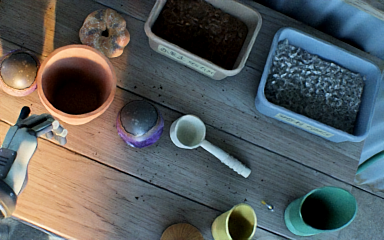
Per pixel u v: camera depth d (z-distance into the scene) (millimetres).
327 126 987
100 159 984
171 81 1047
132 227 962
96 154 984
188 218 984
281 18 1127
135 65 1042
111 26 1028
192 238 922
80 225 947
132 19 1066
